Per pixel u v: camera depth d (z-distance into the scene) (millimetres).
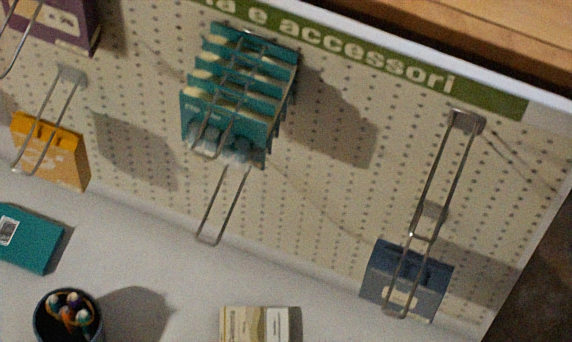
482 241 1753
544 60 1417
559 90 1453
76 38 1592
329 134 1644
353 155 1671
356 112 1569
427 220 1758
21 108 1929
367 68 1471
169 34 1569
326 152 1691
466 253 1805
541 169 1527
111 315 2074
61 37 1604
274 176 1814
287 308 2064
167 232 2116
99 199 2128
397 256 1694
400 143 1597
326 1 1468
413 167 1639
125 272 2095
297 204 1868
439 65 1412
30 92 1867
